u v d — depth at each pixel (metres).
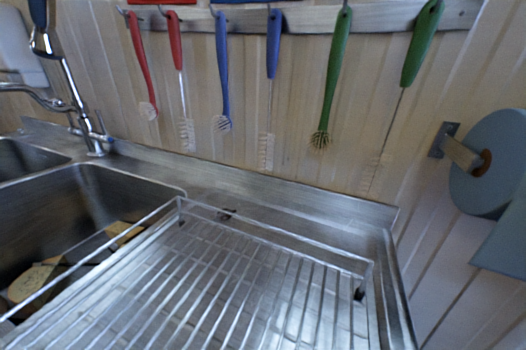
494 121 0.293
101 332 0.248
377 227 0.489
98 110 0.658
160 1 0.489
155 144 0.702
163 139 0.680
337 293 0.301
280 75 0.453
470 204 0.299
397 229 0.497
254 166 0.581
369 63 0.387
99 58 0.638
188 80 0.552
